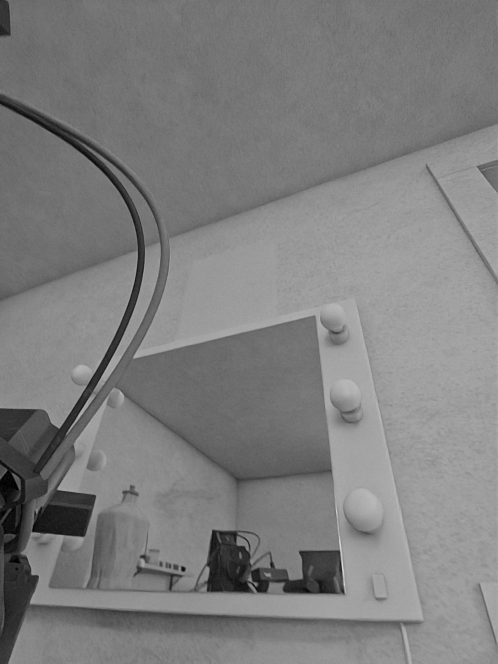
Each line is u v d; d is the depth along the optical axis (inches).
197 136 47.07
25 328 60.73
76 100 44.08
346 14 36.85
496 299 29.81
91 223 58.18
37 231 59.72
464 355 27.97
